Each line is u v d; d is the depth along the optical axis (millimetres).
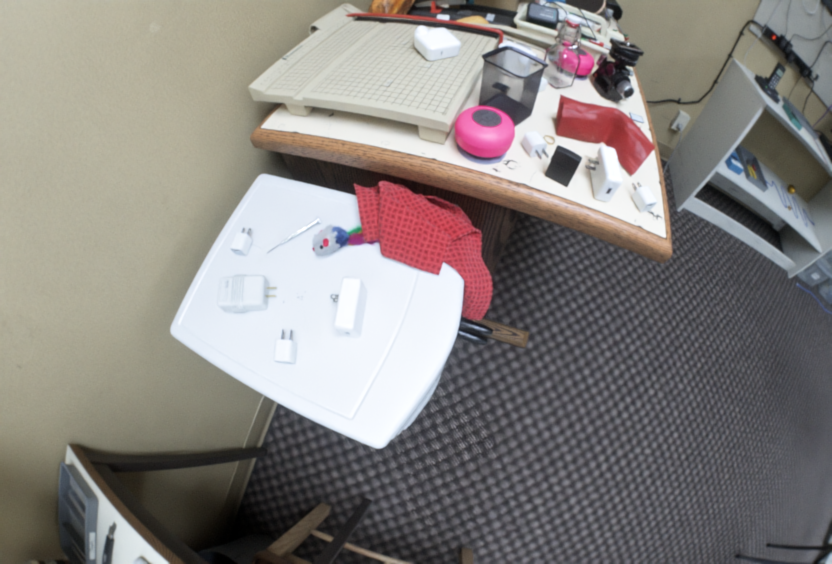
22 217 160
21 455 126
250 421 853
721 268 1152
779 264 1139
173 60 313
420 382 392
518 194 419
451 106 414
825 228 755
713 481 744
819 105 470
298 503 838
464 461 903
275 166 675
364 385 392
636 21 893
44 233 202
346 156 468
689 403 912
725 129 874
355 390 389
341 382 393
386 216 433
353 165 483
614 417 928
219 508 713
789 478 594
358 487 870
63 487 180
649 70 1070
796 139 741
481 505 836
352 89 440
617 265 1174
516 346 1050
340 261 466
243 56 443
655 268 1163
